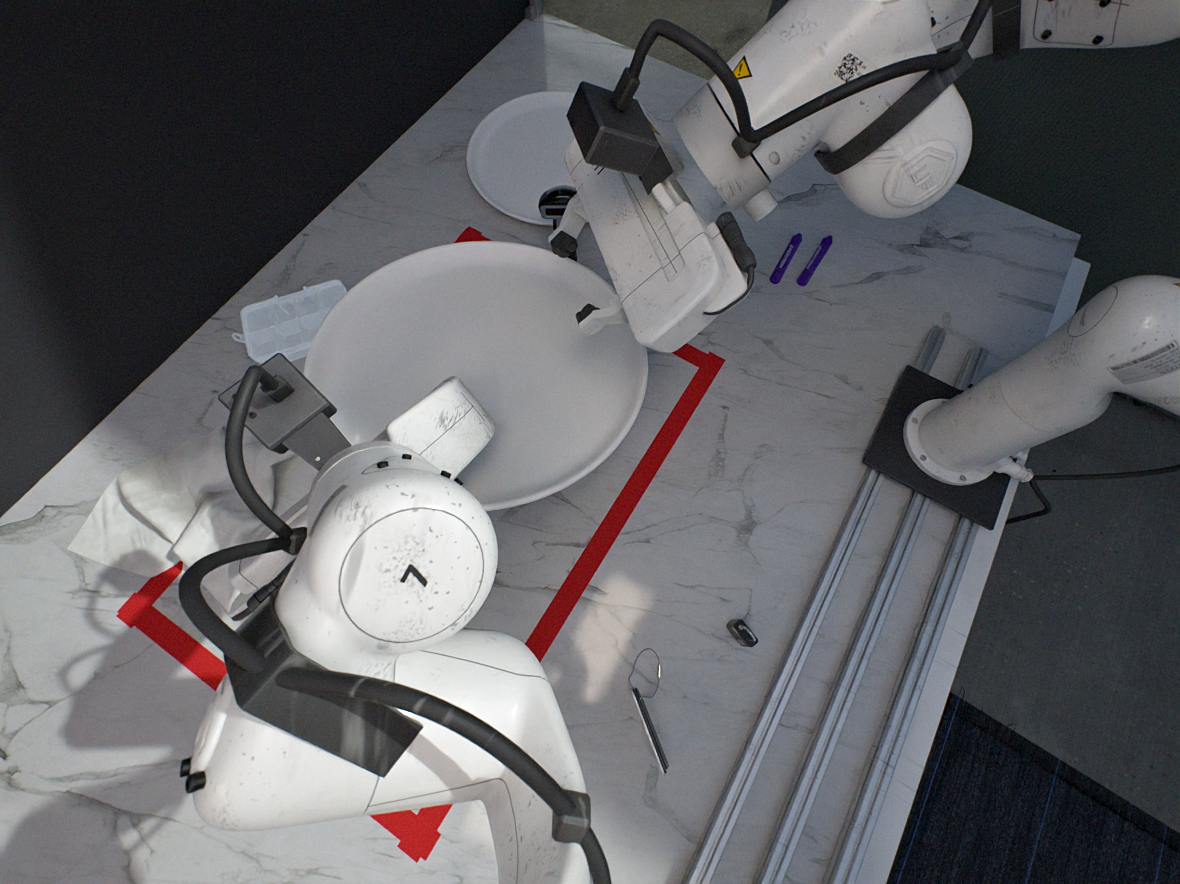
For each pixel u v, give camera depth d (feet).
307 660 0.566
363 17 2.475
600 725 1.951
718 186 1.052
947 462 2.164
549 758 0.673
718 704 1.980
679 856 1.808
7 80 1.596
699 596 2.122
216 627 0.582
